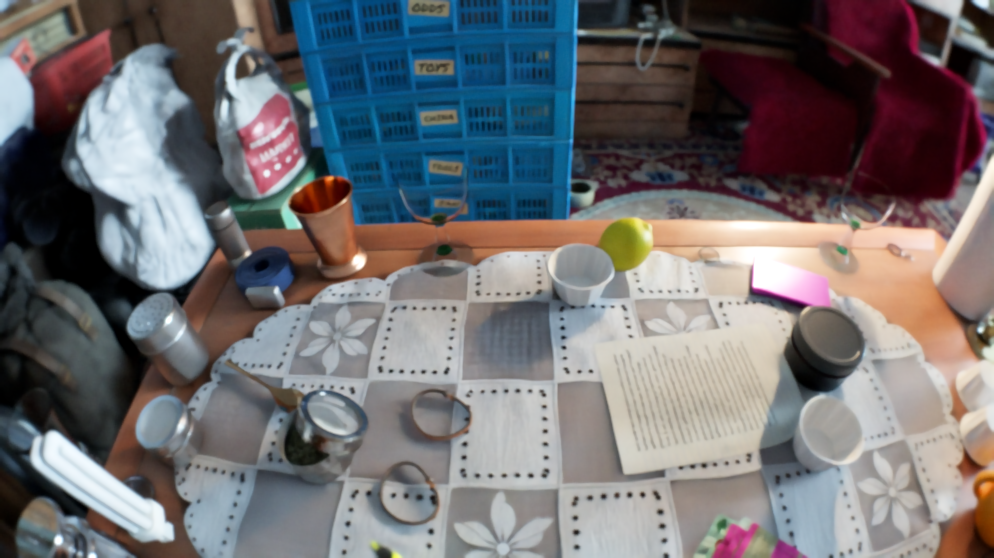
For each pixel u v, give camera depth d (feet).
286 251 1.855
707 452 1.240
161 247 2.851
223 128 2.754
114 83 2.235
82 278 3.264
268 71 2.967
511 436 1.317
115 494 0.844
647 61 5.352
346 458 1.218
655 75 5.486
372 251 1.968
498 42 2.888
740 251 1.899
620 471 1.218
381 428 1.356
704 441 1.268
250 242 2.058
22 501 1.423
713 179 5.379
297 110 3.311
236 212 3.175
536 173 3.639
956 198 5.278
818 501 1.074
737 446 1.244
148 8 4.158
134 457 1.211
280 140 3.057
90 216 3.286
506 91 3.138
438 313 1.683
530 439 1.307
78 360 2.418
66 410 2.238
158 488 1.143
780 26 5.845
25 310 2.220
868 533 0.973
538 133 3.398
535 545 1.082
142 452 1.229
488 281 1.796
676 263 1.841
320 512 1.148
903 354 1.414
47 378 2.097
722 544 1.012
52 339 2.223
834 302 1.653
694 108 6.488
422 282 1.807
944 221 4.800
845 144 4.758
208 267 1.937
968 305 1.483
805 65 5.376
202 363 1.467
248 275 1.753
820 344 1.292
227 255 1.816
